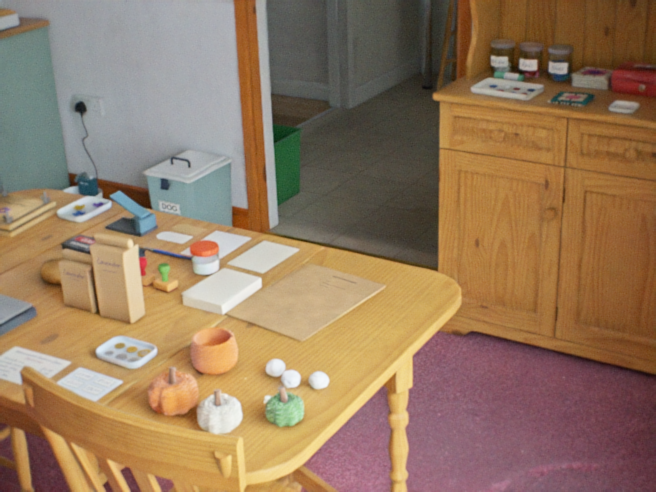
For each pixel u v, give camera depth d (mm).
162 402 1815
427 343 3547
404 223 4516
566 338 3363
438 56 6752
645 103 3098
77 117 4794
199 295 2221
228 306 2198
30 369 1705
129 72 4522
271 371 1939
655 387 3240
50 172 4829
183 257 2450
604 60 3373
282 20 6263
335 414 1828
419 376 3353
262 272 2366
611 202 3113
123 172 4770
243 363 1999
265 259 2430
